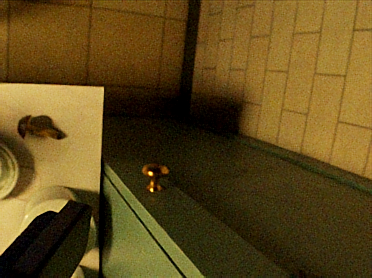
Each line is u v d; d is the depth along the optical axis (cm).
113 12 127.8
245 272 27.8
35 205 48.1
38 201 48.9
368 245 37.4
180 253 30.4
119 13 128.8
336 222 43.5
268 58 94.9
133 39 134.8
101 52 131.8
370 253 35.4
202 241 32.5
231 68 112.6
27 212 48.9
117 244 51.1
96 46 130.2
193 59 137.2
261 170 66.7
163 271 34.0
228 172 62.3
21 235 9.4
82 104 51.7
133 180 48.8
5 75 120.6
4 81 121.2
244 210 44.2
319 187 59.5
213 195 48.7
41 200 48.7
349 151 72.4
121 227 48.3
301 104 84.8
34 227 9.7
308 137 83.5
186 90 144.8
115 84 138.7
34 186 53.1
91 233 50.3
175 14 137.5
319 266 31.7
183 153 74.1
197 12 131.5
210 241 32.7
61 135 52.1
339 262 32.8
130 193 43.8
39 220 10.0
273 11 90.8
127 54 136.1
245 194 50.7
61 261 9.4
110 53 133.3
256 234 37.4
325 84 77.0
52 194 50.2
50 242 8.8
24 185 52.4
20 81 123.6
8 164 49.3
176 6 136.3
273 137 95.8
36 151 51.4
